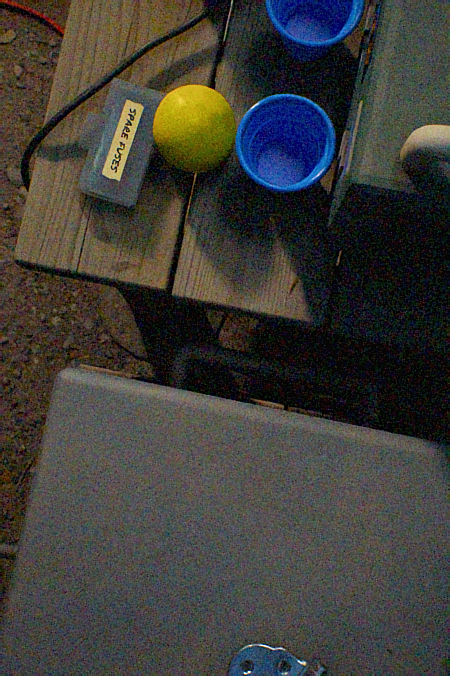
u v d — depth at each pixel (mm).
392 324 915
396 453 880
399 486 877
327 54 938
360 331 915
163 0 943
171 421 884
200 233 924
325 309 917
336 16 918
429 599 869
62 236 925
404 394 1703
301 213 925
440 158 659
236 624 868
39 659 867
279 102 860
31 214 927
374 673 863
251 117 857
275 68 937
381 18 719
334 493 877
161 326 1716
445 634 866
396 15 710
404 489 877
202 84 936
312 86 935
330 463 879
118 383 890
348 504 876
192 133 866
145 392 887
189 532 875
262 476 879
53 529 876
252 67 937
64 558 874
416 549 872
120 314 1719
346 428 886
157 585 871
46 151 932
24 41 1772
